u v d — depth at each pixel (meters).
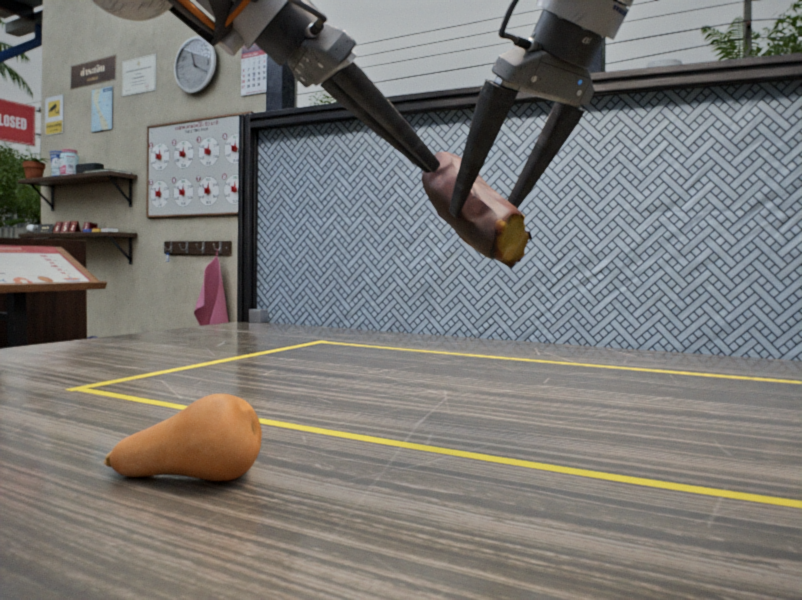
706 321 1.190
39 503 0.409
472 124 0.538
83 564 0.328
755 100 1.134
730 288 1.168
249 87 3.057
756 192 1.141
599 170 1.270
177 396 0.748
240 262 1.661
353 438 0.585
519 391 0.817
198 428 0.439
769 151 1.128
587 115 1.276
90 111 3.664
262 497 0.434
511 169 1.354
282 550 0.354
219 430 0.438
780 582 0.319
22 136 2.046
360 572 0.330
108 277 3.636
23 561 0.328
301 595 0.305
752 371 0.995
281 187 1.638
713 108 1.167
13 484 0.441
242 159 1.647
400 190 1.479
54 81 3.828
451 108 1.397
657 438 0.599
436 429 0.623
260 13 0.483
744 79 1.111
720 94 1.161
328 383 0.849
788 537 0.374
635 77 1.201
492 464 0.516
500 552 0.356
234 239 3.149
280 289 1.653
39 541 0.353
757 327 1.149
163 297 3.416
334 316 1.579
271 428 0.615
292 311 1.638
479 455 0.539
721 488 0.461
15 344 1.897
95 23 3.619
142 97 3.440
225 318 3.146
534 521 0.401
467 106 1.379
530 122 1.331
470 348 1.226
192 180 3.256
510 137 1.352
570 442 0.583
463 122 1.400
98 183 3.649
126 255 3.503
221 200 3.163
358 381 0.868
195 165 3.242
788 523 0.396
